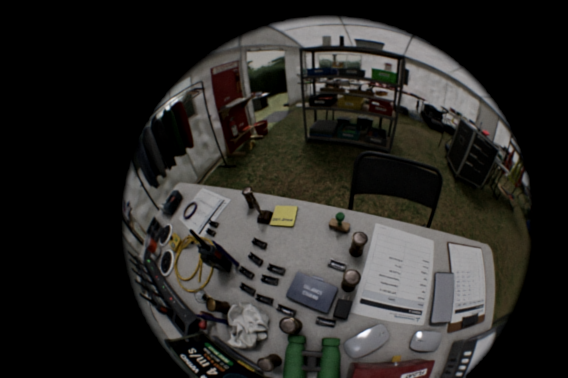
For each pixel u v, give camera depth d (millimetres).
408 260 433
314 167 1855
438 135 2864
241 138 2207
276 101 4385
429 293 369
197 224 512
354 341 301
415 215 1454
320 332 331
